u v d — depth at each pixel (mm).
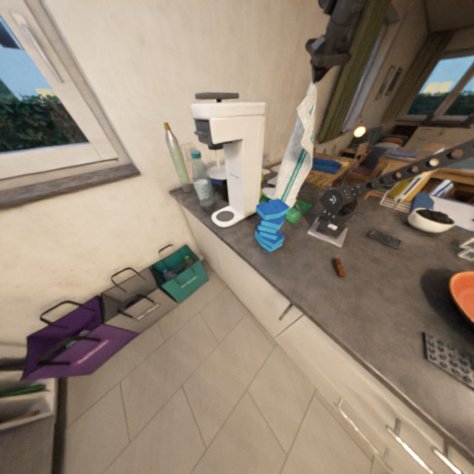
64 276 747
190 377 877
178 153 714
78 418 771
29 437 606
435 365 281
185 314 1143
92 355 824
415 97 3624
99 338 809
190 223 1074
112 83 539
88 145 653
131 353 969
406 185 761
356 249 506
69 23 428
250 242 544
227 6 650
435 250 495
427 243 520
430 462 351
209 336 1030
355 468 647
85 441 716
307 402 793
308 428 729
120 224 805
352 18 321
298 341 616
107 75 522
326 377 583
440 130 3453
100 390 845
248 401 800
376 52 2126
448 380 266
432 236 546
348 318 345
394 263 459
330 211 488
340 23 327
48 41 478
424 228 548
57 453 692
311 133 502
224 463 663
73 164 651
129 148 667
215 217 642
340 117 1645
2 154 529
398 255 483
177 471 651
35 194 532
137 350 980
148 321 1033
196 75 700
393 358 290
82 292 851
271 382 853
